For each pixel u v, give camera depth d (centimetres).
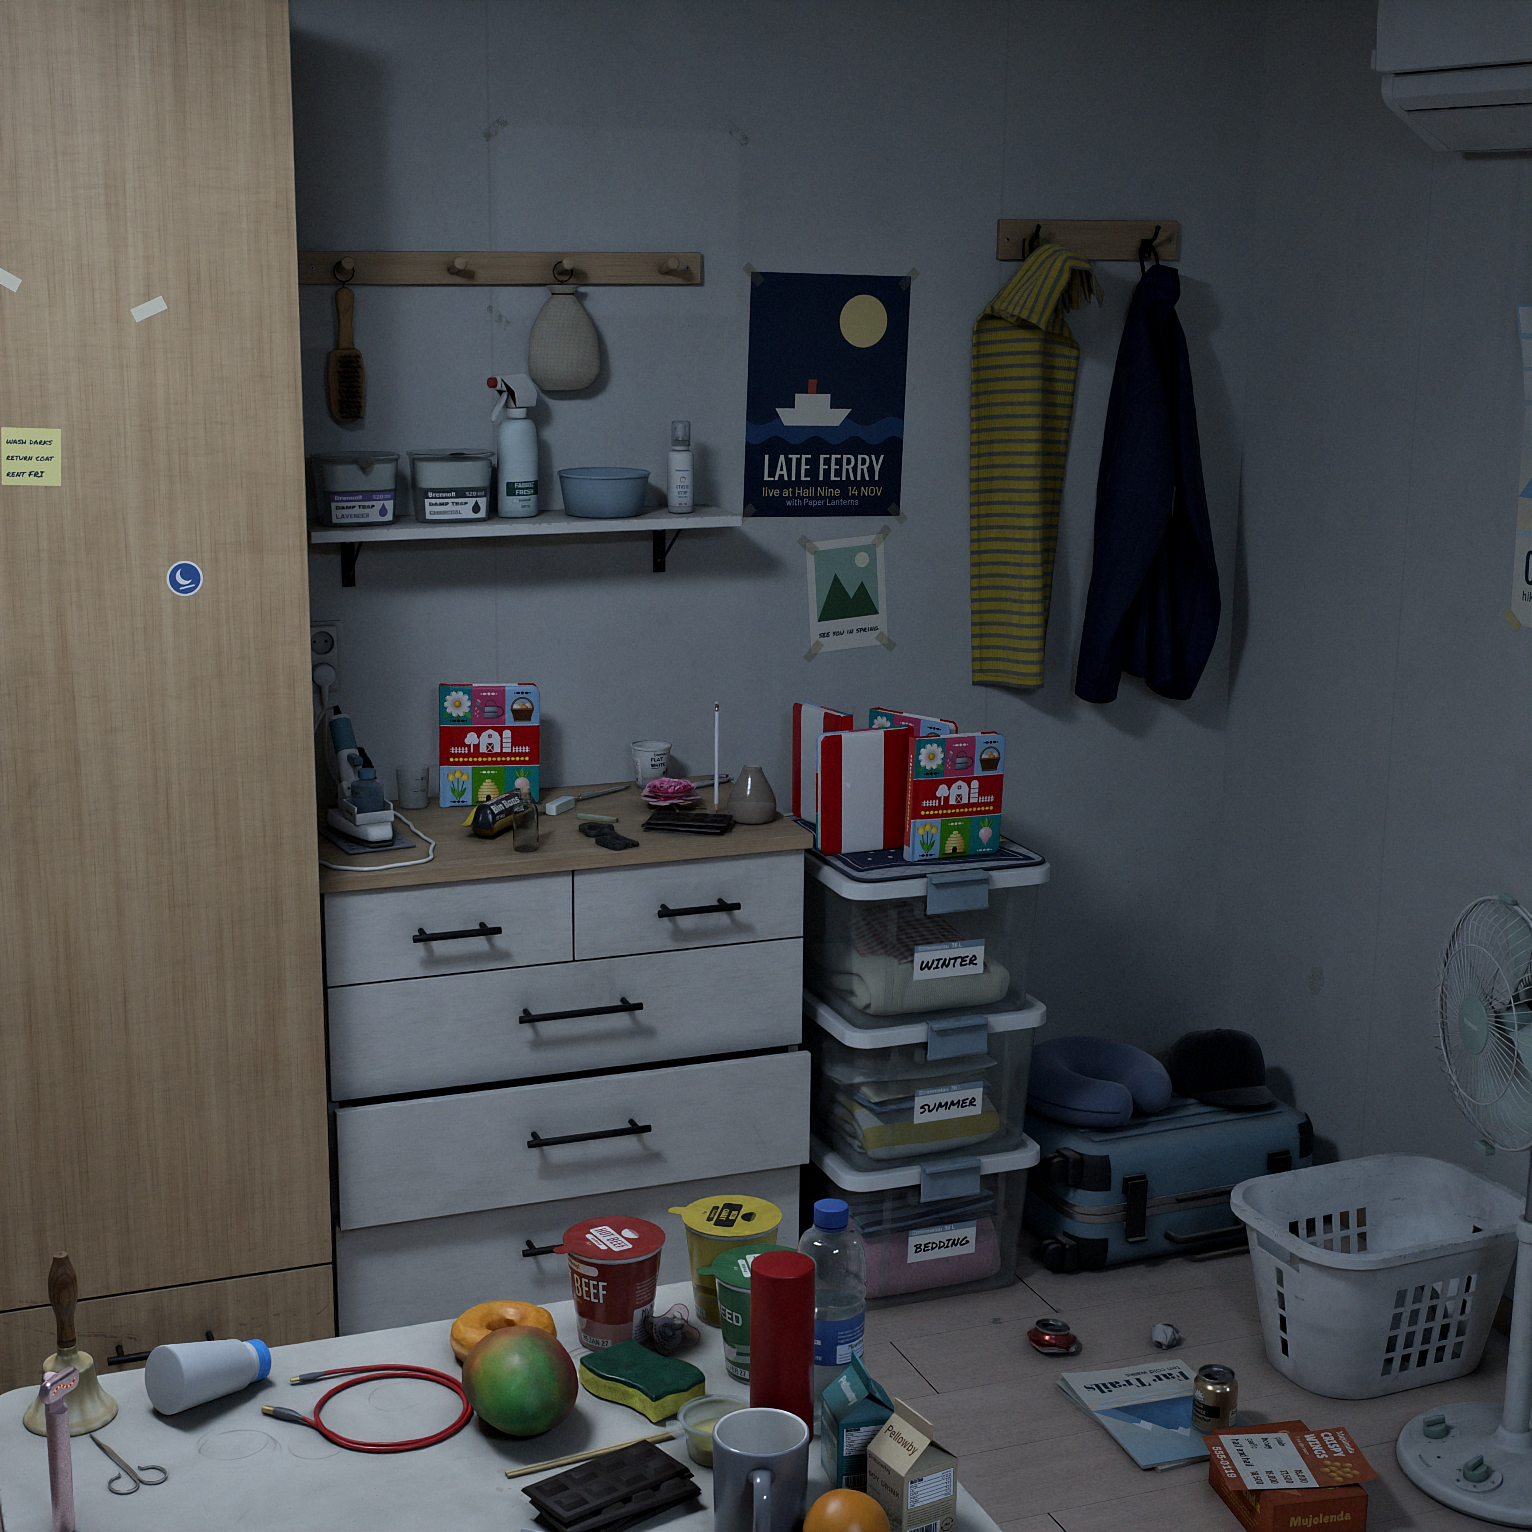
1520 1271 337.0
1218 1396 349.9
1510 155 366.8
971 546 426.8
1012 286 410.0
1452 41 345.7
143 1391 218.2
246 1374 216.4
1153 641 432.8
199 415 315.6
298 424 320.6
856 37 398.8
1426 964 402.0
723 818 379.6
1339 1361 363.1
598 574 403.0
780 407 408.2
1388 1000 412.9
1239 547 446.7
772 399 407.4
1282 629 435.2
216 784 327.2
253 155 310.8
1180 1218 411.6
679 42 388.1
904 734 387.8
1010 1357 378.7
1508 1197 377.1
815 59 397.1
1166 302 420.4
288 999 337.7
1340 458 414.4
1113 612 424.4
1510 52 334.3
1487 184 372.3
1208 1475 343.7
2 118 298.8
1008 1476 342.9
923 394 417.6
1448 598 389.1
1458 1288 365.4
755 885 377.4
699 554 408.9
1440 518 389.5
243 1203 342.0
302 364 377.4
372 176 374.9
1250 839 450.6
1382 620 406.4
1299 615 429.8
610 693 408.5
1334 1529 322.9
